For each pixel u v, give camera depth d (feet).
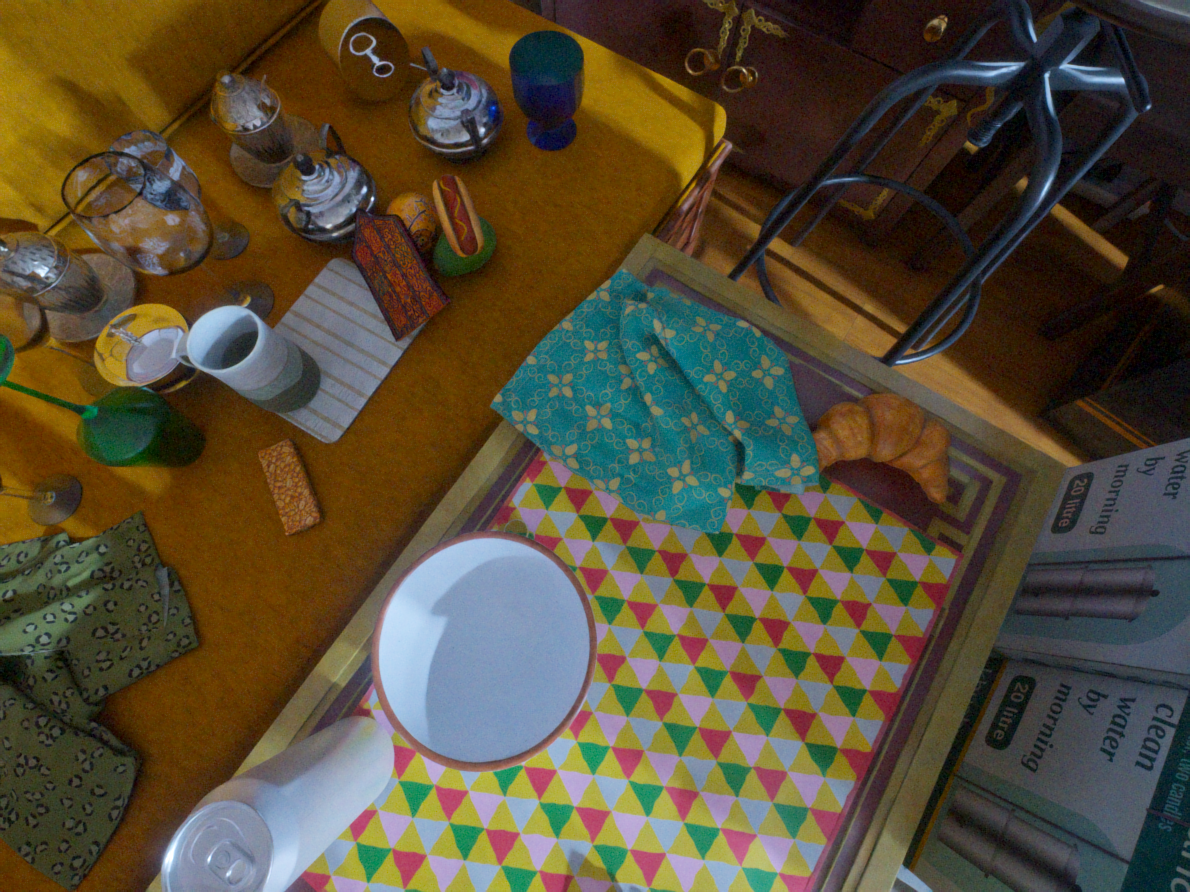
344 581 1.947
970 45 2.192
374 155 2.509
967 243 2.950
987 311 3.916
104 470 2.058
